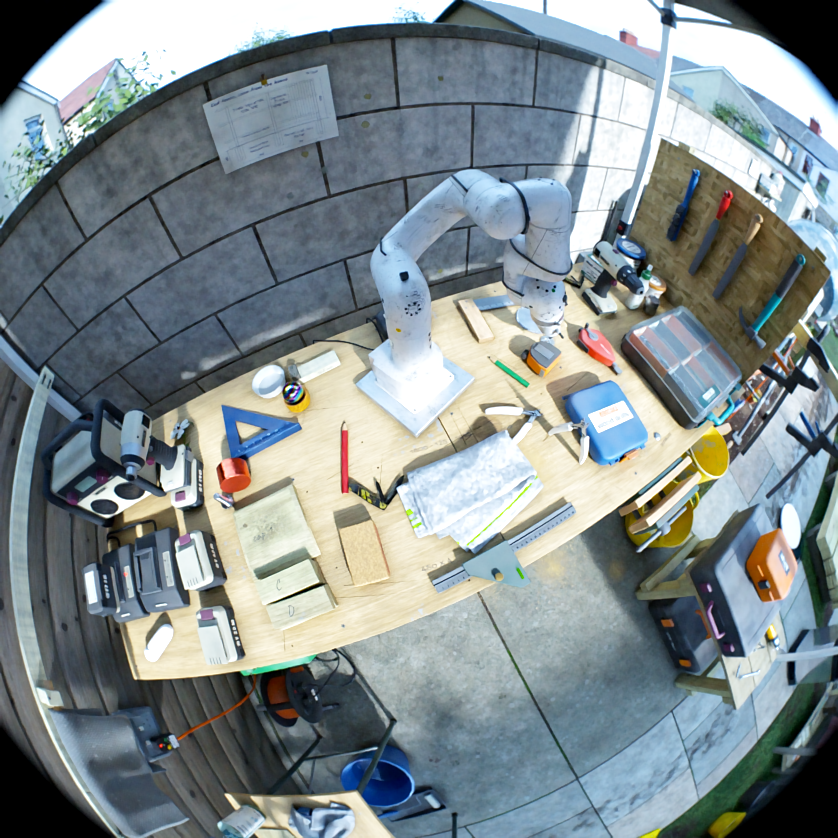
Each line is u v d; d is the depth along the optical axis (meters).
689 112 0.657
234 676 0.994
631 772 0.632
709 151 0.874
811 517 1.071
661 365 0.647
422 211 0.485
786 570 0.499
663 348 0.694
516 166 0.855
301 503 0.611
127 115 0.268
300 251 0.851
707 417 0.583
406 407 0.683
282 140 0.545
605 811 0.503
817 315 0.629
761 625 0.508
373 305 1.154
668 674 0.908
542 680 1.021
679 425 0.647
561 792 0.661
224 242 0.708
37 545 0.390
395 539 0.572
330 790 0.737
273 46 0.321
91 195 0.363
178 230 0.604
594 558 1.273
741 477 1.354
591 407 0.639
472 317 0.813
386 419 0.696
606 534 1.322
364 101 0.544
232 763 0.570
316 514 0.599
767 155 1.584
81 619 0.437
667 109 0.662
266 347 1.086
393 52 0.439
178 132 0.396
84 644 0.392
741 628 0.535
